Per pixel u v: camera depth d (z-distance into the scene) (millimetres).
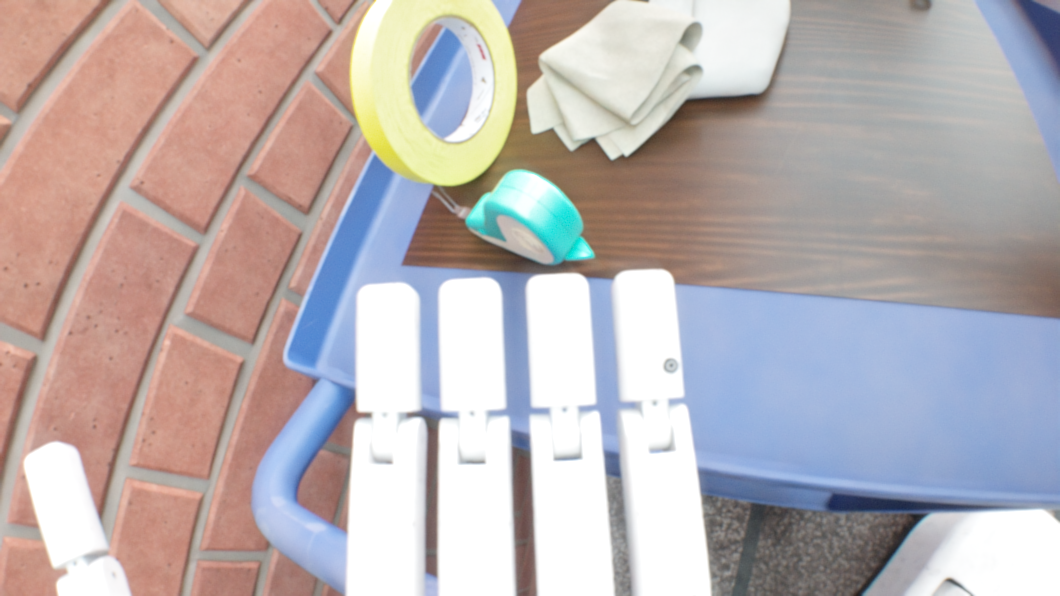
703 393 197
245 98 285
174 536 249
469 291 101
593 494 88
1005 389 139
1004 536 363
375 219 329
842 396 171
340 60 359
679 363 99
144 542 227
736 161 238
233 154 285
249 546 308
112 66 191
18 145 151
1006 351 144
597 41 279
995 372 144
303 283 358
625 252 241
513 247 251
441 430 97
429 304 277
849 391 171
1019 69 183
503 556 83
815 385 178
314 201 364
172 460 254
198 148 259
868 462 156
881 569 528
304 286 359
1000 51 193
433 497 546
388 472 91
